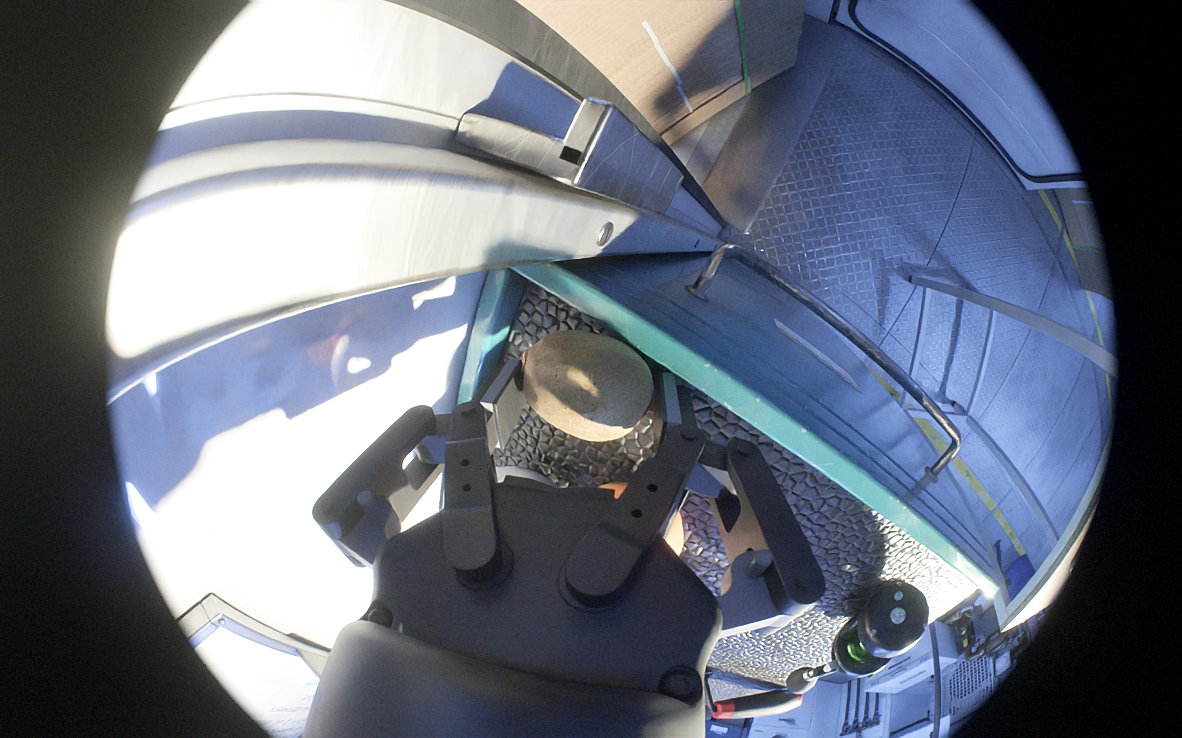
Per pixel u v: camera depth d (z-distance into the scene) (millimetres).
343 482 69
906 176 648
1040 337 458
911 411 760
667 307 156
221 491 50
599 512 77
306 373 85
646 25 368
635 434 167
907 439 216
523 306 169
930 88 442
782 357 189
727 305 237
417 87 61
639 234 176
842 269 859
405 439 90
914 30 261
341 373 103
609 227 132
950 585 105
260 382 65
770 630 59
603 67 455
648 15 340
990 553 213
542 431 192
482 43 66
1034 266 414
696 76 596
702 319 168
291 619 95
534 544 67
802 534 67
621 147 84
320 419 100
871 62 525
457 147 92
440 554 60
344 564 150
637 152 94
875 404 250
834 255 857
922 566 116
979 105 288
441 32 52
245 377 58
